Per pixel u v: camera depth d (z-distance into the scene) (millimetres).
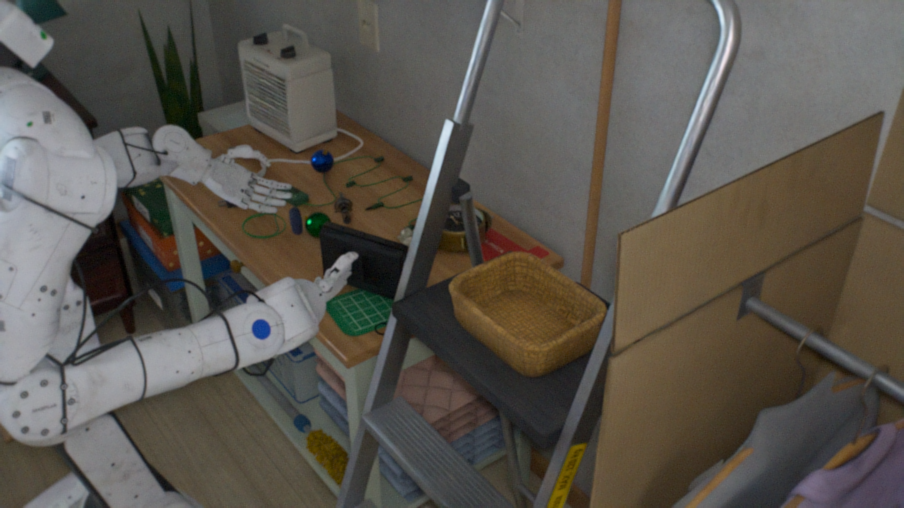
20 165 975
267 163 1846
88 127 2351
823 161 1131
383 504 1988
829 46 1246
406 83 2187
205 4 3046
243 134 2342
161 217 2446
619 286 963
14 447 2385
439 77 2061
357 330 1659
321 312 1372
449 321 1428
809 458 1258
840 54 1237
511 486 2257
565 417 1250
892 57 1179
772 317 1122
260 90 2235
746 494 1177
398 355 1552
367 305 1723
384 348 1536
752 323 1194
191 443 2398
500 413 1801
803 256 1198
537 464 2280
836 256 1266
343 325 1671
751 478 1132
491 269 1454
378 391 1563
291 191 2054
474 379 1328
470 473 1450
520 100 1848
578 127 1731
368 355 1623
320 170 2139
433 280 1796
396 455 1492
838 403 1226
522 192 1953
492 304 1458
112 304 2673
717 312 1116
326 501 2234
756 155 1412
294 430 2177
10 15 1083
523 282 1489
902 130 1181
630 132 1621
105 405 1100
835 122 1279
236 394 2557
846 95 1251
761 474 1144
